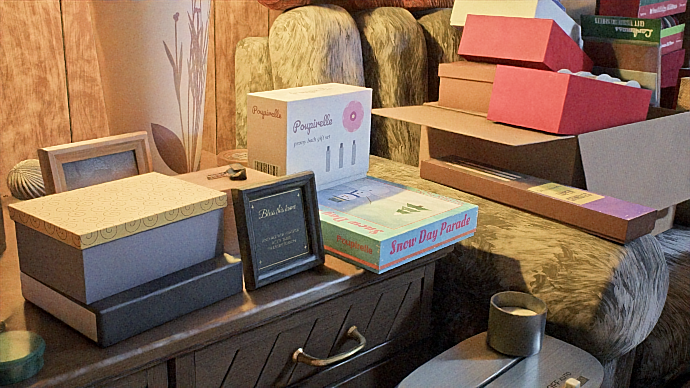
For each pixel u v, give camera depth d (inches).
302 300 32.89
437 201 41.18
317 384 36.35
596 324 37.77
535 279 39.87
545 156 48.30
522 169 49.93
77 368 25.70
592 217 39.30
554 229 40.85
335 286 34.28
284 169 39.59
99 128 55.63
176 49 41.25
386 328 39.55
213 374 31.32
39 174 42.80
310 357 34.20
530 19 52.85
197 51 42.55
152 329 28.75
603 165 47.80
